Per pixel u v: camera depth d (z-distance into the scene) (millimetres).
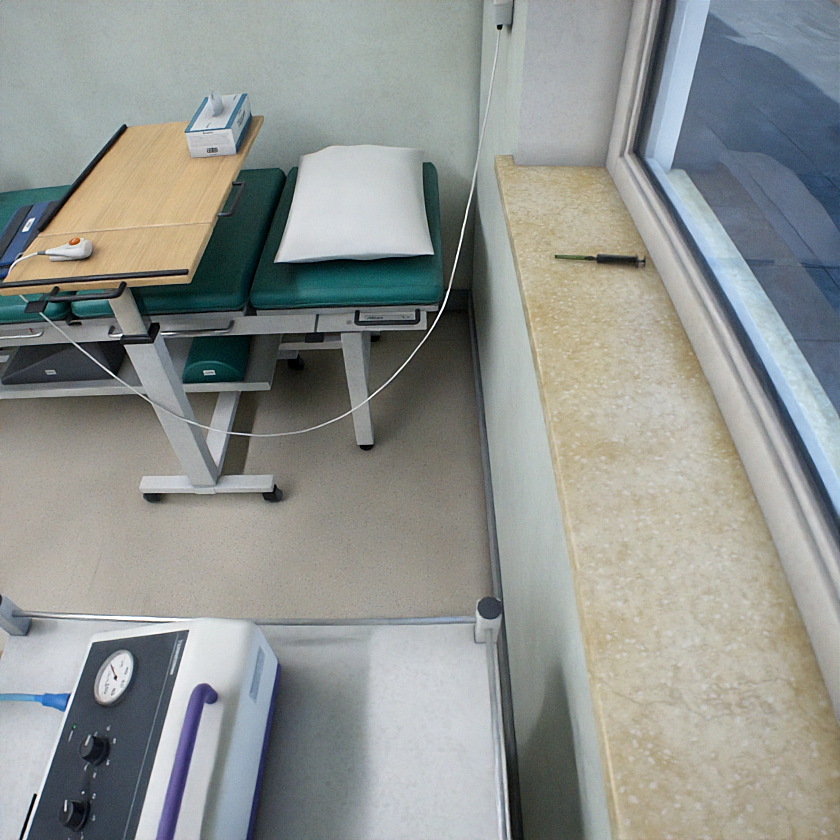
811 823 416
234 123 1390
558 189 1049
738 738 463
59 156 1807
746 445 638
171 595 1568
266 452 1886
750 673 499
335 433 1935
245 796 535
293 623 674
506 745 1311
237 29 1565
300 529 1705
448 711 646
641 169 973
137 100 1695
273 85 1692
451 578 1605
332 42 1607
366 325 1403
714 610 539
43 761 598
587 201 1022
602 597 551
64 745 556
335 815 575
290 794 588
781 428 599
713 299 740
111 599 1556
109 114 1720
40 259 1137
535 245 928
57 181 1872
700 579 561
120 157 1437
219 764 493
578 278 872
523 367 1102
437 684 666
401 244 1370
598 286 860
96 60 1595
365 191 1421
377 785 595
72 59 1586
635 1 879
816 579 507
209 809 468
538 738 975
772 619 531
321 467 1847
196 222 1205
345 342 1559
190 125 1379
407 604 1557
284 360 2158
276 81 1683
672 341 783
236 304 1393
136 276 1075
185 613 1535
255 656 573
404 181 1486
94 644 632
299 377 2101
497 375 1512
